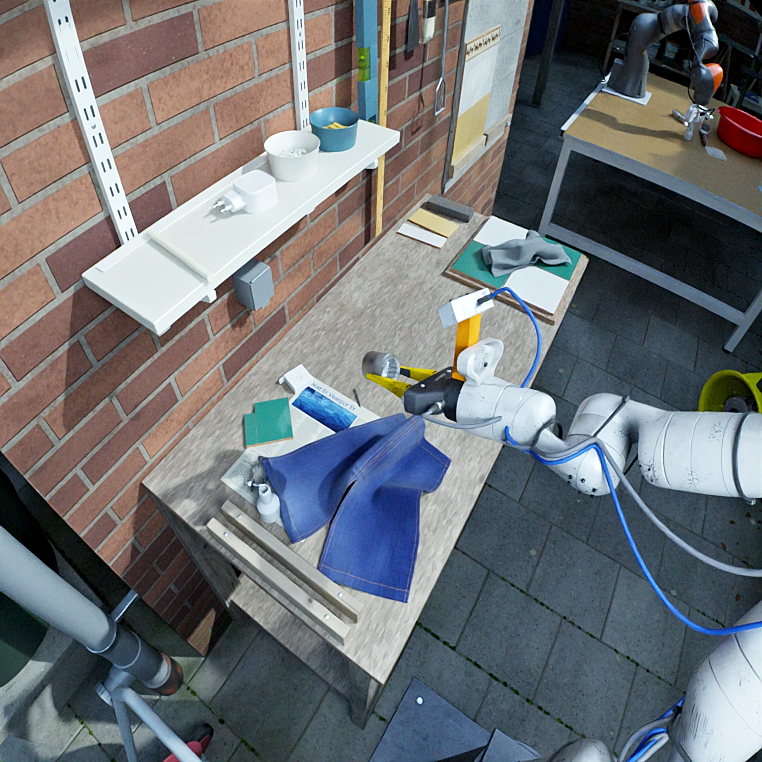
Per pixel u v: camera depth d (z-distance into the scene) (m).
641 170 2.130
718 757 0.310
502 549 1.711
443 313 0.550
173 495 0.856
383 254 1.317
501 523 1.773
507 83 1.765
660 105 2.647
